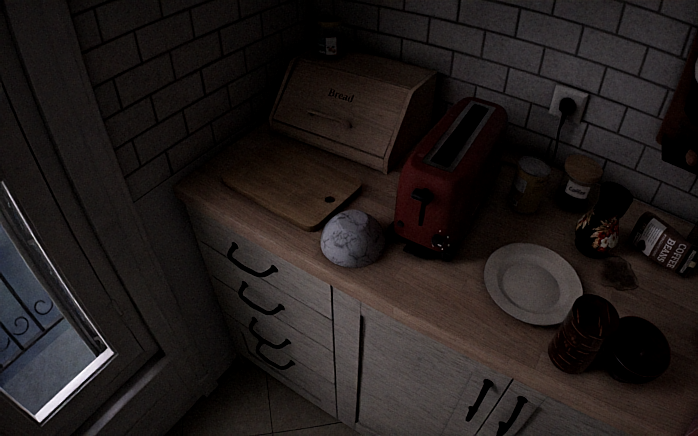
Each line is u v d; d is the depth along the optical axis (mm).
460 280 810
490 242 883
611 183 793
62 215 867
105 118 831
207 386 1504
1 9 579
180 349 1322
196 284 1296
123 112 862
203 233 1120
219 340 1516
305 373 1282
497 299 752
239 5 1017
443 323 740
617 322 590
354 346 988
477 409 847
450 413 938
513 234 899
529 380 666
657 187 933
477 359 715
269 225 924
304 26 1261
